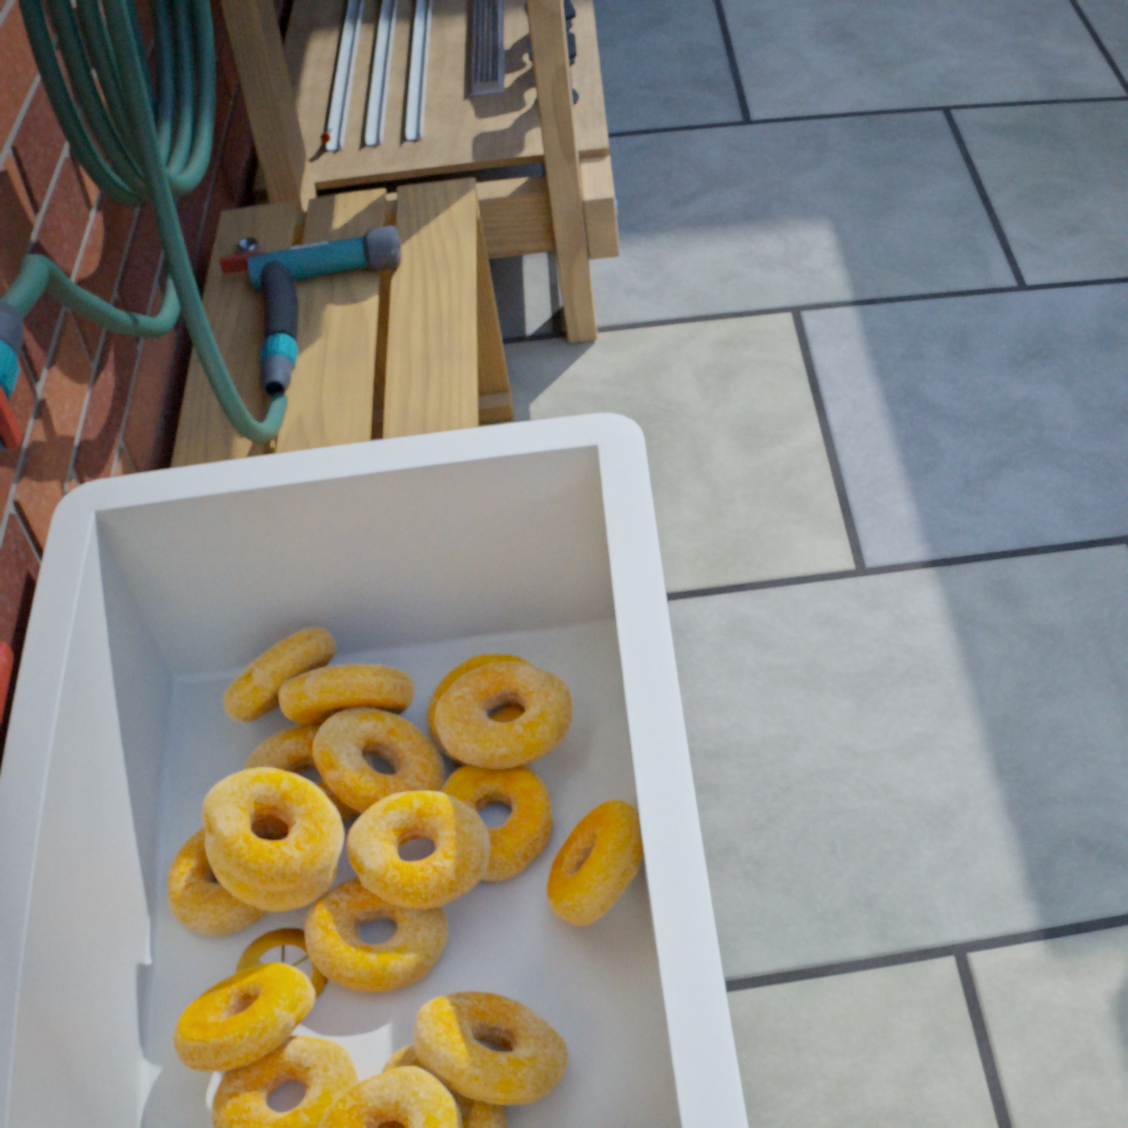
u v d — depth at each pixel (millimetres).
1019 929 1374
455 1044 872
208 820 931
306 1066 891
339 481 999
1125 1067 1290
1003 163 2180
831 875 1401
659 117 2223
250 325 1370
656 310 1920
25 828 802
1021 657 1580
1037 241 2057
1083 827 1449
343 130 1766
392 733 1040
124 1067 875
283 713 1094
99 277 1167
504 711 1072
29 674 873
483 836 978
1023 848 1431
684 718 1509
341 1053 900
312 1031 933
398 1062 897
